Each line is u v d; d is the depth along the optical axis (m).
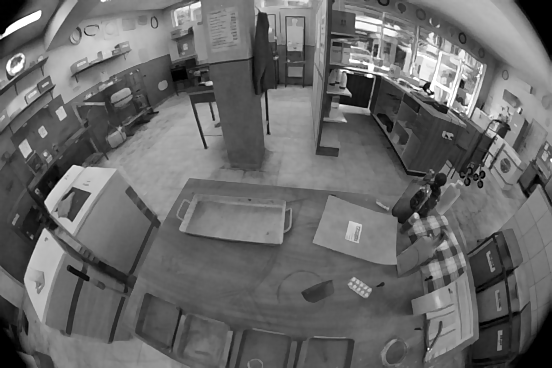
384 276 0.422
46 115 1.141
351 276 0.440
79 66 1.438
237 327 0.356
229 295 0.421
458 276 0.334
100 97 2.409
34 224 1.011
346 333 0.324
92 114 2.322
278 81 4.745
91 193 0.734
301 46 3.664
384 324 0.317
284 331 0.347
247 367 0.271
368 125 2.856
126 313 0.332
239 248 0.527
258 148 1.926
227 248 0.527
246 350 0.307
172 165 2.233
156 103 4.399
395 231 0.520
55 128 1.436
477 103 3.005
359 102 3.119
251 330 0.347
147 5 2.214
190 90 1.795
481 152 1.465
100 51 1.794
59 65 1.024
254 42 1.269
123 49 2.356
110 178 0.836
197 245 0.533
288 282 0.447
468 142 1.579
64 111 1.558
